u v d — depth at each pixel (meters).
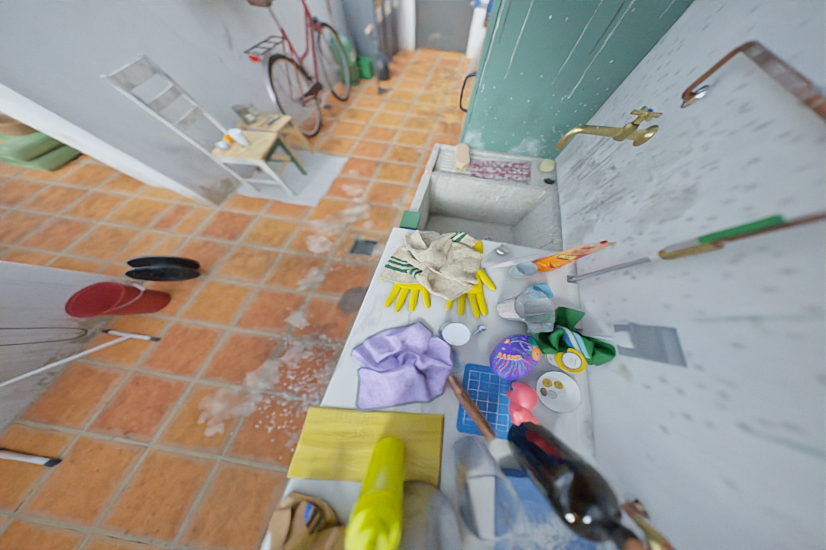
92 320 1.195
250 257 1.495
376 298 0.517
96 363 1.152
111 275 1.384
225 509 0.922
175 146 1.342
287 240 1.576
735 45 0.354
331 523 0.330
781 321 0.237
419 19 2.971
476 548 0.334
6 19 0.785
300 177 1.886
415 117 2.428
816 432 0.201
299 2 1.901
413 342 0.466
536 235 0.810
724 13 0.386
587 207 0.615
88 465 0.964
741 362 0.257
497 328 0.498
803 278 0.230
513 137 0.834
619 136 0.484
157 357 1.179
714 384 0.274
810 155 0.248
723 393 0.264
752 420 0.238
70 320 1.119
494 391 0.435
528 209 0.917
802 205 0.244
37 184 1.705
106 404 1.071
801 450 0.206
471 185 0.824
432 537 0.272
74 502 0.909
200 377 1.145
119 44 1.039
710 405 0.273
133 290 1.149
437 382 0.432
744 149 0.307
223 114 1.554
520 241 0.940
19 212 1.574
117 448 0.996
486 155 0.896
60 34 0.891
